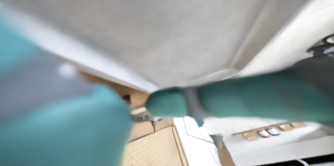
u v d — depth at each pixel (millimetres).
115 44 65
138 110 289
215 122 3972
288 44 1770
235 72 155
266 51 1806
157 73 117
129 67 91
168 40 74
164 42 74
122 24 54
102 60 69
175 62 105
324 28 1556
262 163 2363
